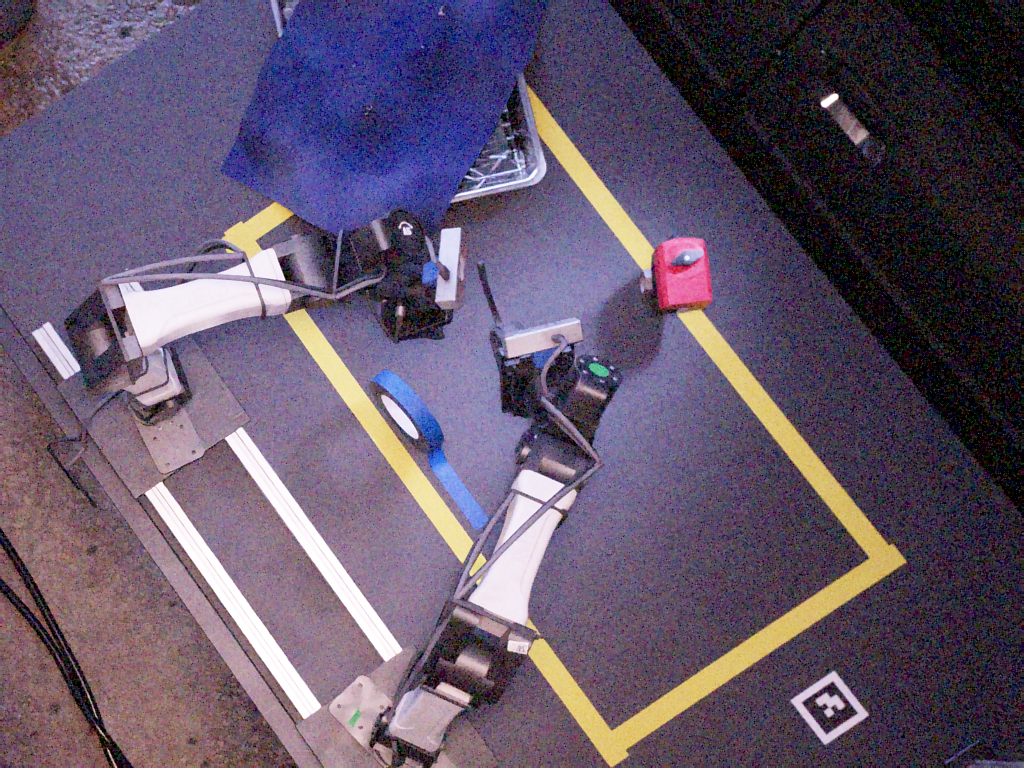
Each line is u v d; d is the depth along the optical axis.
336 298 1.721
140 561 3.068
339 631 2.132
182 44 2.253
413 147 2.193
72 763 3.016
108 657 3.043
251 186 2.221
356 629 2.132
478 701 1.724
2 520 3.084
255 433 2.173
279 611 2.137
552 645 2.124
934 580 2.128
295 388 2.180
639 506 2.149
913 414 2.160
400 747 1.942
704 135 2.220
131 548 3.072
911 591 2.127
